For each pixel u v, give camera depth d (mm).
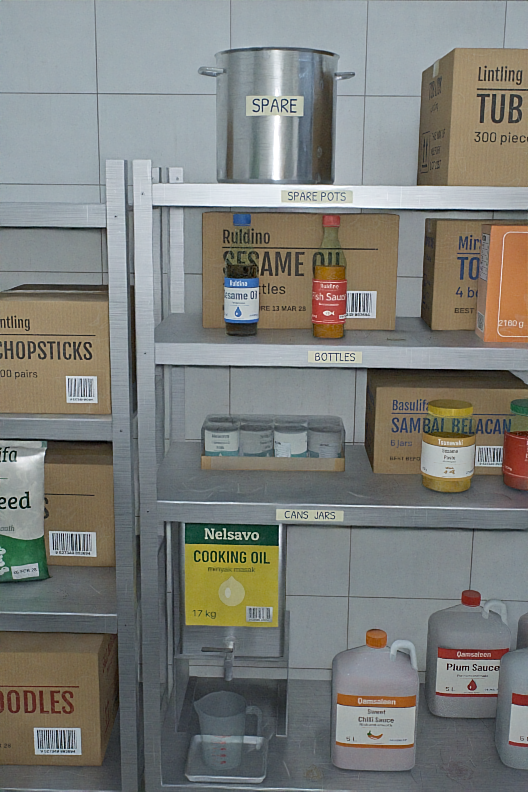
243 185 1627
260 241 1852
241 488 1843
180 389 2166
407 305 2123
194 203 1636
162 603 2285
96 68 2035
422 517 1748
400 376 2026
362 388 2169
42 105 2056
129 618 1813
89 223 1650
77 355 1746
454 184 1662
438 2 1981
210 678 2314
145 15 2007
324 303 1734
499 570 2255
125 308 1681
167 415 2200
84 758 1981
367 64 2013
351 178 2067
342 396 2175
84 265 2129
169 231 2080
